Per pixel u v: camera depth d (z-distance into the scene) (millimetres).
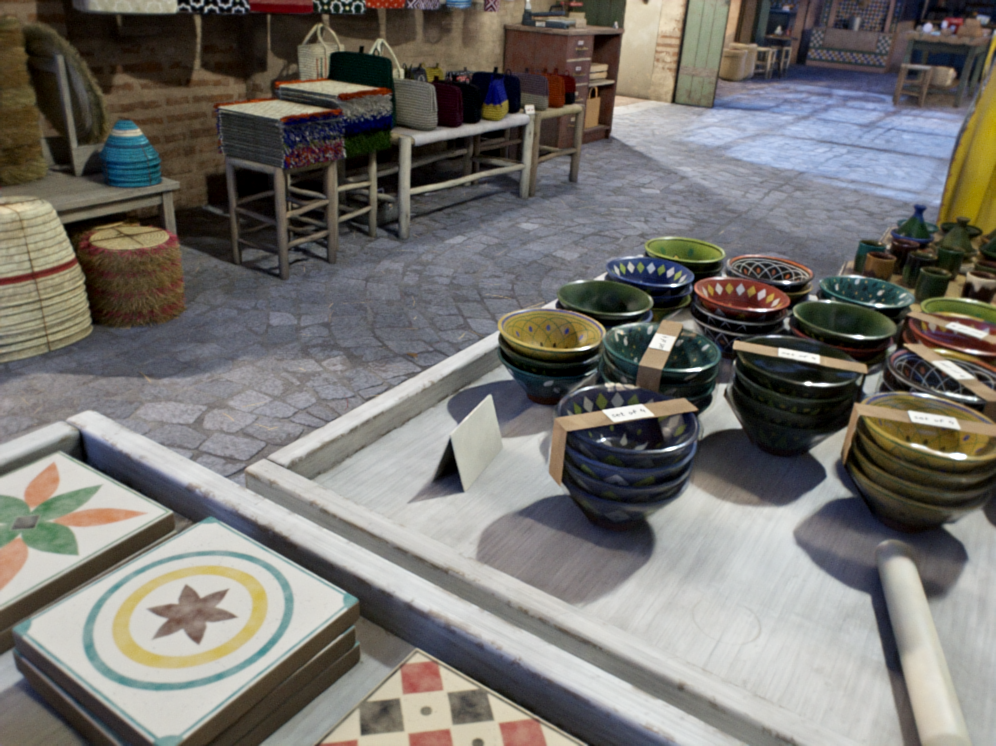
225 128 3055
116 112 3530
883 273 1863
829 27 14269
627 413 496
